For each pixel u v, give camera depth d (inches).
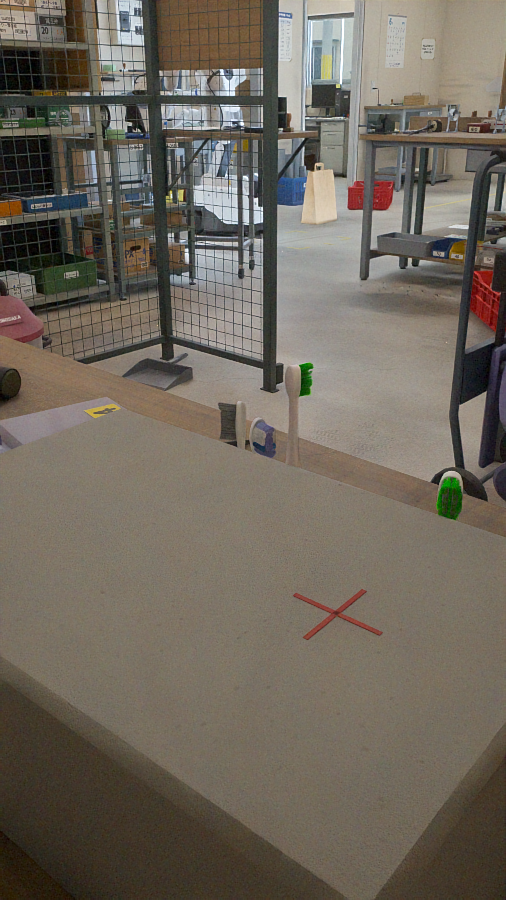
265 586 11.52
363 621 10.76
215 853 8.03
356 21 349.68
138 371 135.05
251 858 7.66
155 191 129.73
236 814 7.93
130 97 120.97
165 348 140.13
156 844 8.76
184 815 8.18
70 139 177.08
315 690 9.53
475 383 85.46
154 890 9.12
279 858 7.54
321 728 8.97
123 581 11.66
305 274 206.17
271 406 120.33
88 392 28.74
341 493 14.17
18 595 11.37
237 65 113.00
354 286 192.45
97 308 174.97
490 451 90.60
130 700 9.40
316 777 8.34
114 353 131.85
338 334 155.55
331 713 9.19
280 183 327.17
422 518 13.33
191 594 11.35
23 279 166.64
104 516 13.45
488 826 9.01
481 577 11.72
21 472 15.02
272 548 12.48
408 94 387.28
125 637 10.47
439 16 388.50
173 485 14.49
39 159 178.47
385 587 11.49
